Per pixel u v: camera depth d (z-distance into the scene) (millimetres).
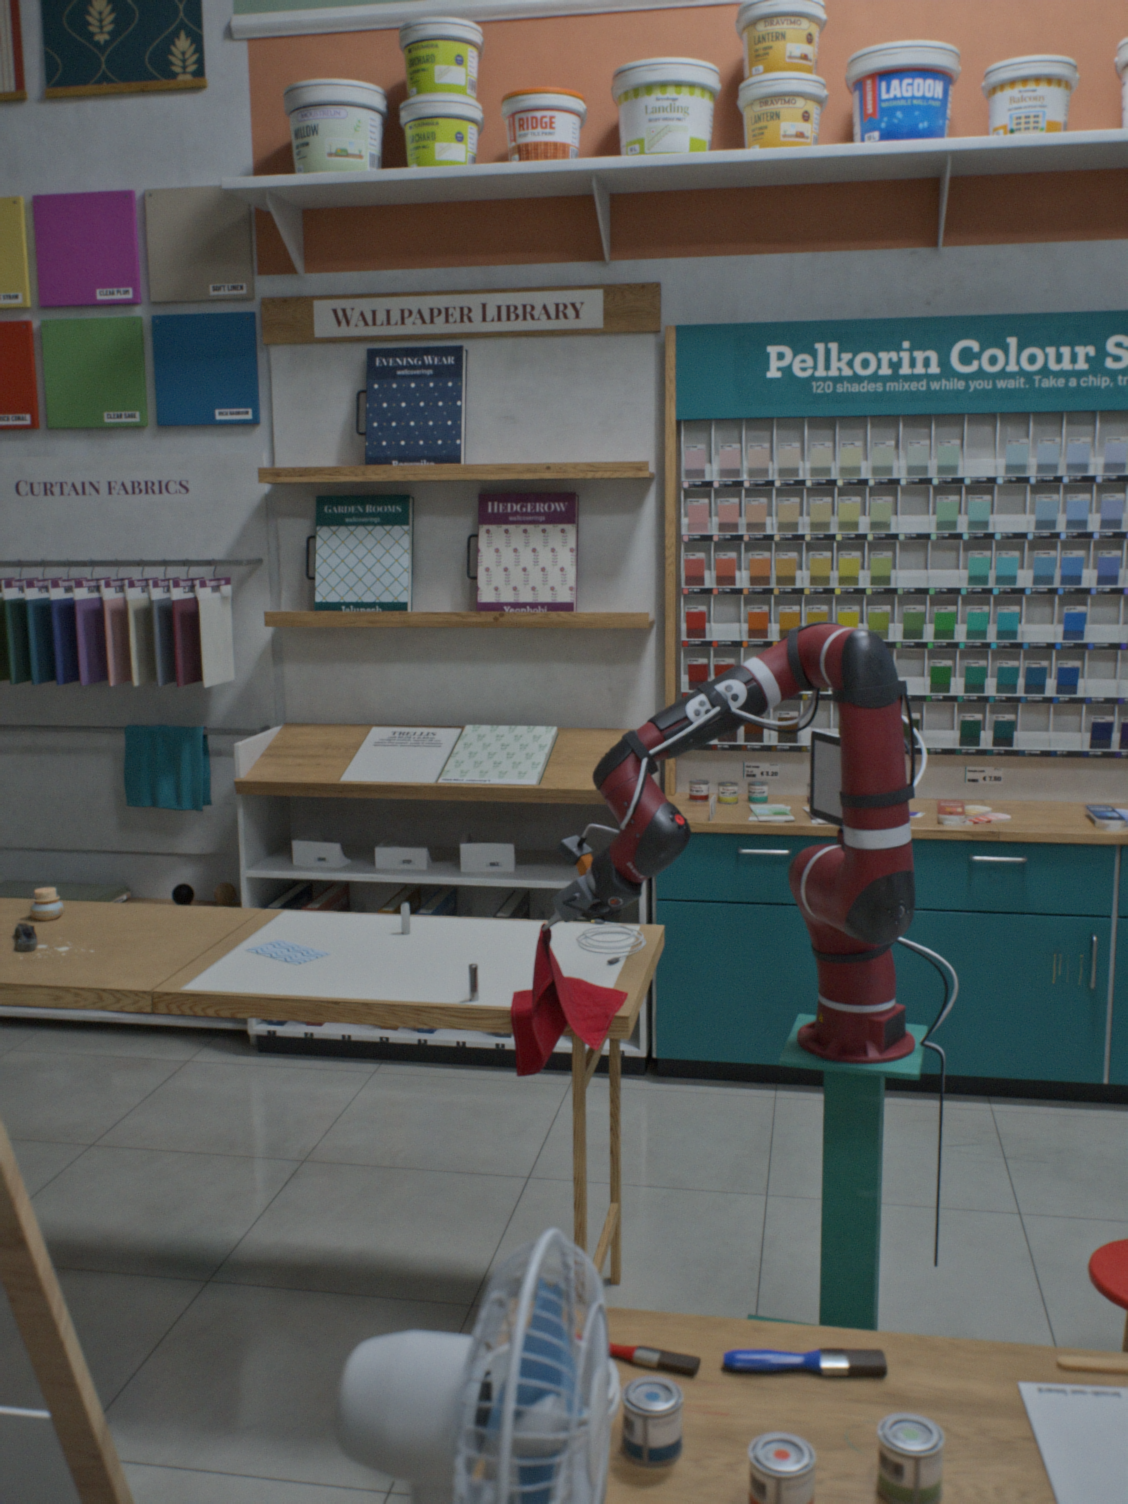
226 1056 4487
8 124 4532
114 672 4512
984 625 4184
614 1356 1598
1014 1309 3033
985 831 3914
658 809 2281
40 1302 1233
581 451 4360
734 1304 3064
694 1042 4179
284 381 4490
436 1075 4318
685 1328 1651
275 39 4339
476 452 4418
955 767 4309
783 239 4171
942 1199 3515
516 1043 2559
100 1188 3621
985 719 4260
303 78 4343
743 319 4228
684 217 4211
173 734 4633
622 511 4367
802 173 4007
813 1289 3119
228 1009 2661
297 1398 2757
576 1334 1619
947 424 4155
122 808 4830
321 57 4324
